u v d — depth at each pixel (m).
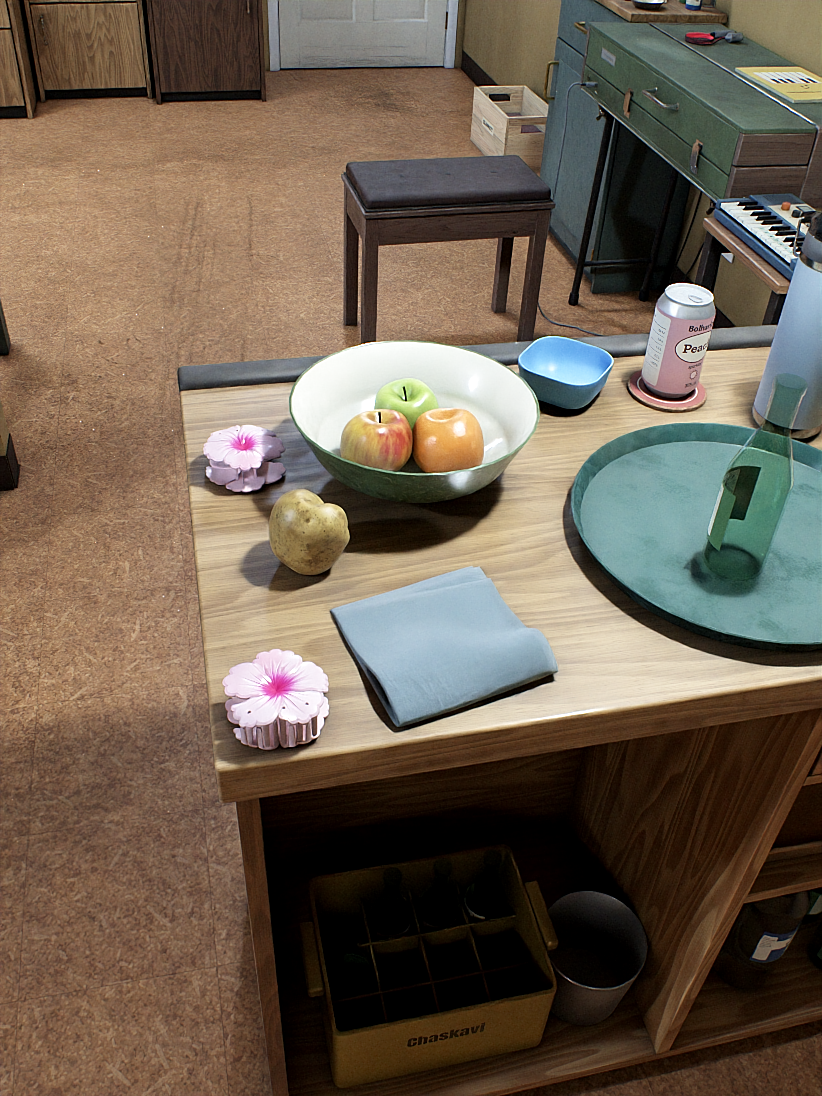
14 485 2.483
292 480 1.027
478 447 0.984
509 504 1.013
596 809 1.534
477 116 4.542
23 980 1.539
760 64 2.567
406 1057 1.321
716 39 2.755
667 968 1.331
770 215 2.110
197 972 1.564
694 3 2.952
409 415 1.022
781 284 1.968
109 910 1.637
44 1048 1.461
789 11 2.660
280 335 3.145
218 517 0.975
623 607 0.904
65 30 4.669
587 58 2.871
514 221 2.852
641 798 1.357
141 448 2.643
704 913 1.204
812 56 2.590
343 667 0.832
